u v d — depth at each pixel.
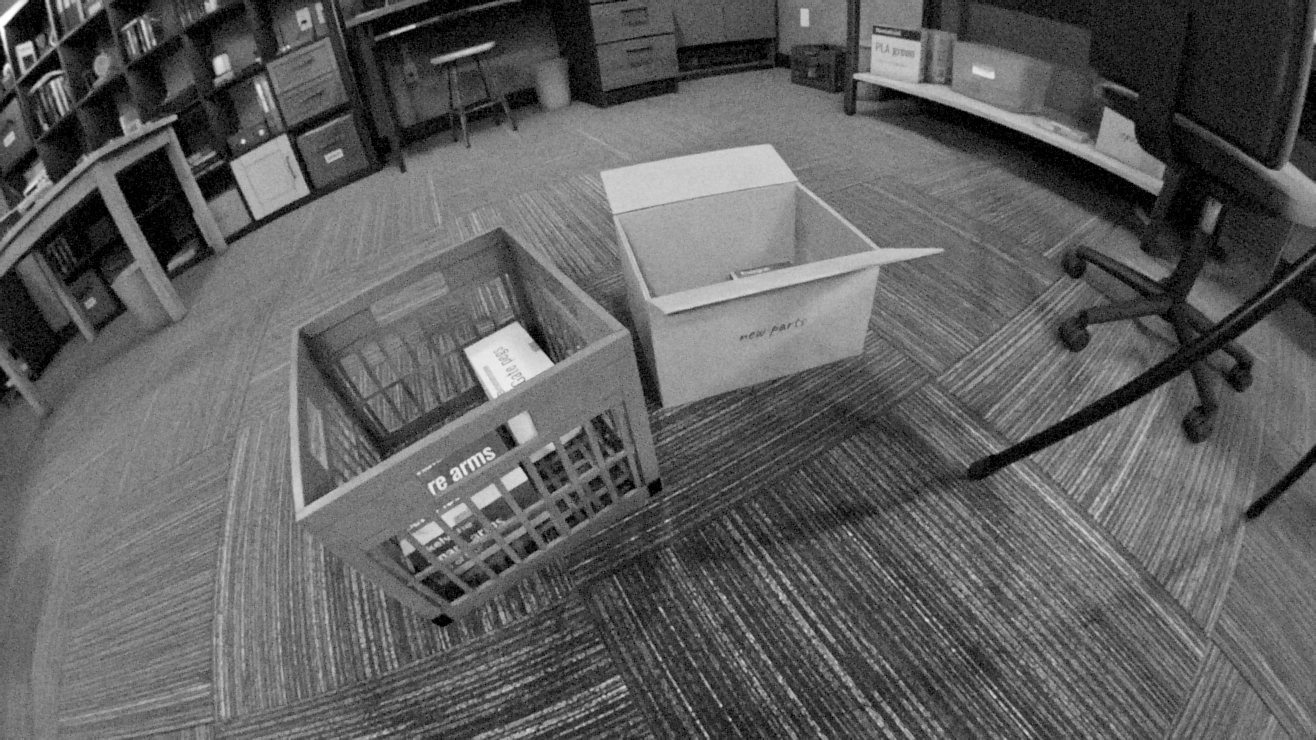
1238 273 0.830
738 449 0.635
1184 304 0.586
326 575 0.509
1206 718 0.212
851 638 0.430
